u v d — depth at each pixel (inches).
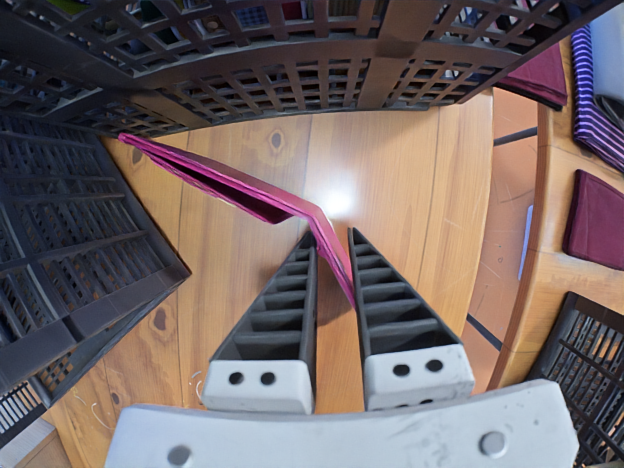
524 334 10.36
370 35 4.63
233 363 3.12
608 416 10.47
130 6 8.12
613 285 9.72
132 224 9.31
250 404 2.79
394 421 2.15
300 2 6.58
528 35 3.98
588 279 9.81
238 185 5.23
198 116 8.58
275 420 2.32
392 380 2.70
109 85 4.97
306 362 3.17
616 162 8.33
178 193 10.45
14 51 2.45
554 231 9.69
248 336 3.52
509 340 10.92
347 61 5.90
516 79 8.08
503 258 39.16
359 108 9.28
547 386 2.03
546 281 9.99
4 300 3.62
